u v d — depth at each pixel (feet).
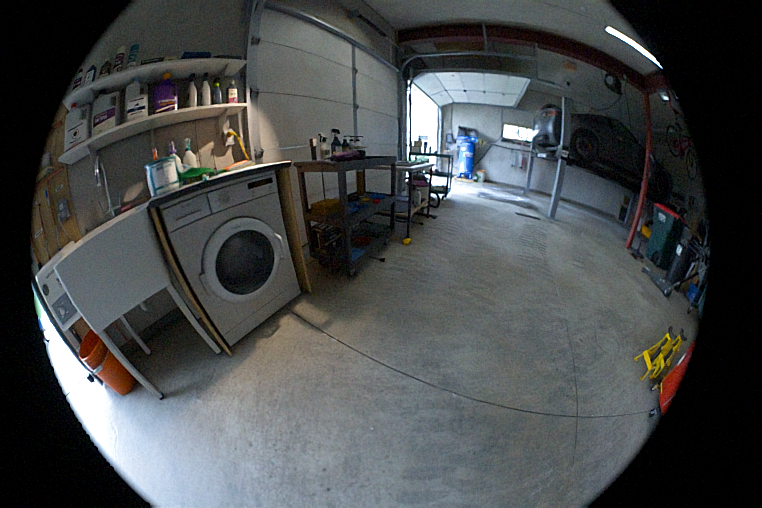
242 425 1.650
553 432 1.126
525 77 6.275
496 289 4.171
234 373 2.391
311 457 1.451
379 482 1.186
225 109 2.767
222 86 2.810
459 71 8.157
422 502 0.874
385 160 4.685
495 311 3.562
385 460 1.458
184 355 2.403
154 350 2.209
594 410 0.979
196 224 2.080
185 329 2.961
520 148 15.287
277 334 3.262
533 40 4.235
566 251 5.493
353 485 1.148
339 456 1.503
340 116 6.247
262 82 3.484
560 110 6.965
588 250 5.414
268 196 3.060
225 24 1.891
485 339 2.995
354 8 4.617
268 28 2.741
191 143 2.772
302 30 3.530
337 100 5.859
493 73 7.199
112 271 1.004
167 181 1.525
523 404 1.747
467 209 9.785
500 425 1.591
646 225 7.048
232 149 3.683
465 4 3.941
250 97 3.398
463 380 2.378
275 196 3.184
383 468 1.360
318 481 1.158
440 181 17.617
